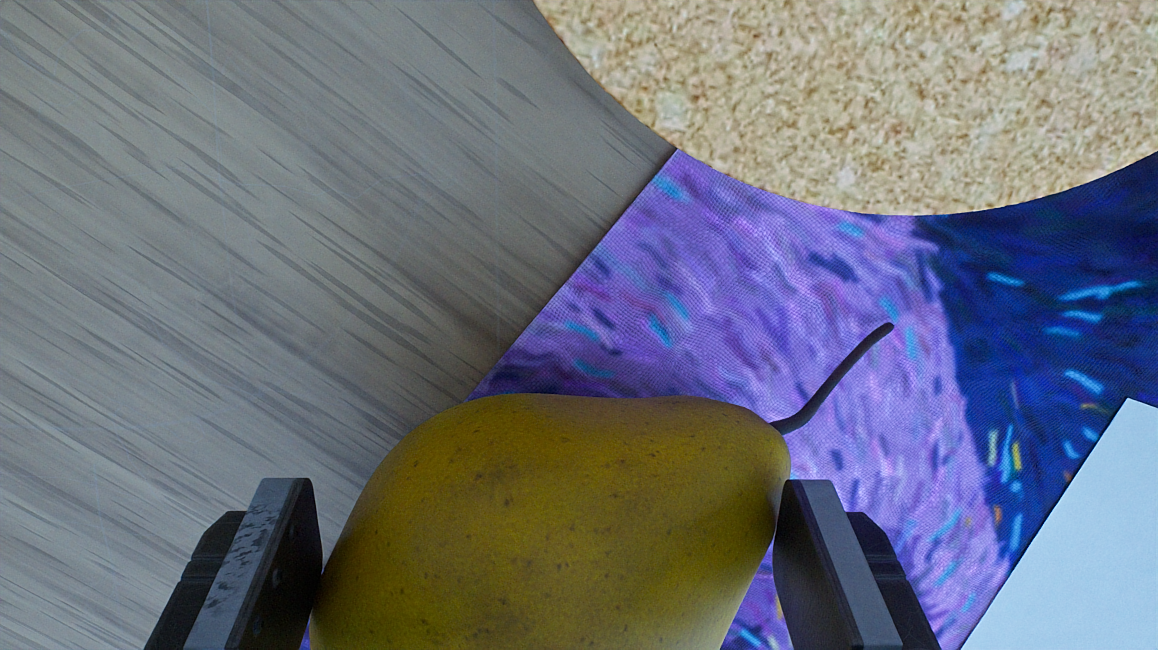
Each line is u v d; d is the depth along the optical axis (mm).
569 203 162
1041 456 184
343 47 151
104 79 152
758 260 166
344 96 154
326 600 141
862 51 122
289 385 176
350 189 161
